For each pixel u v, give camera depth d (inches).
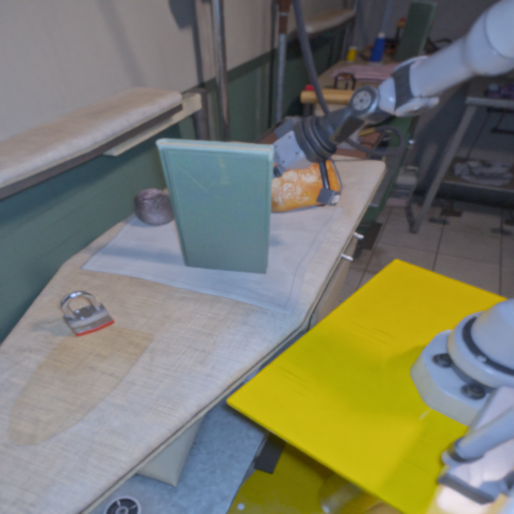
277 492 46.64
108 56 27.31
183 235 20.99
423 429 16.60
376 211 77.90
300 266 23.29
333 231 26.16
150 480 25.49
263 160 16.53
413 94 15.96
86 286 21.93
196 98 31.62
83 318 18.41
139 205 24.92
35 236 27.23
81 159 21.66
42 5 21.94
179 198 18.89
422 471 15.29
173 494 24.86
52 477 14.20
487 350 14.35
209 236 20.78
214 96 41.72
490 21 11.64
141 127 25.09
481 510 14.27
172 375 17.55
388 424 16.76
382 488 14.81
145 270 22.92
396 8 72.69
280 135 20.51
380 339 20.29
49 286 21.94
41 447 15.03
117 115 23.55
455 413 16.50
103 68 27.29
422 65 15.06
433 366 16.91
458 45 13.26
